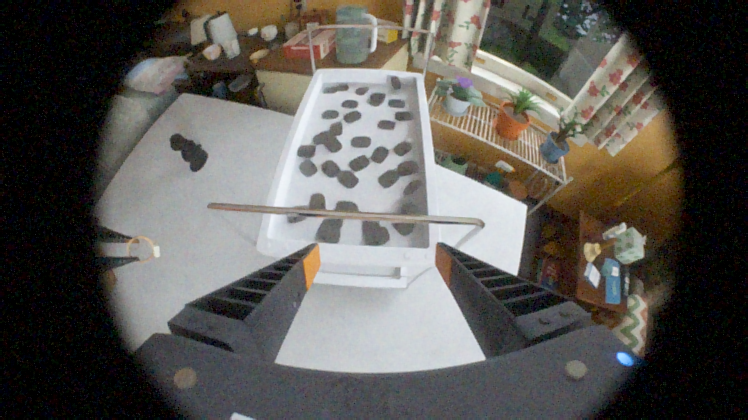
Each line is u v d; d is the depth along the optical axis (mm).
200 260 413
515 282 93
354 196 255
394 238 238
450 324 415
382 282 400
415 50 787
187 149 448
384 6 708
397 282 402
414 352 387
